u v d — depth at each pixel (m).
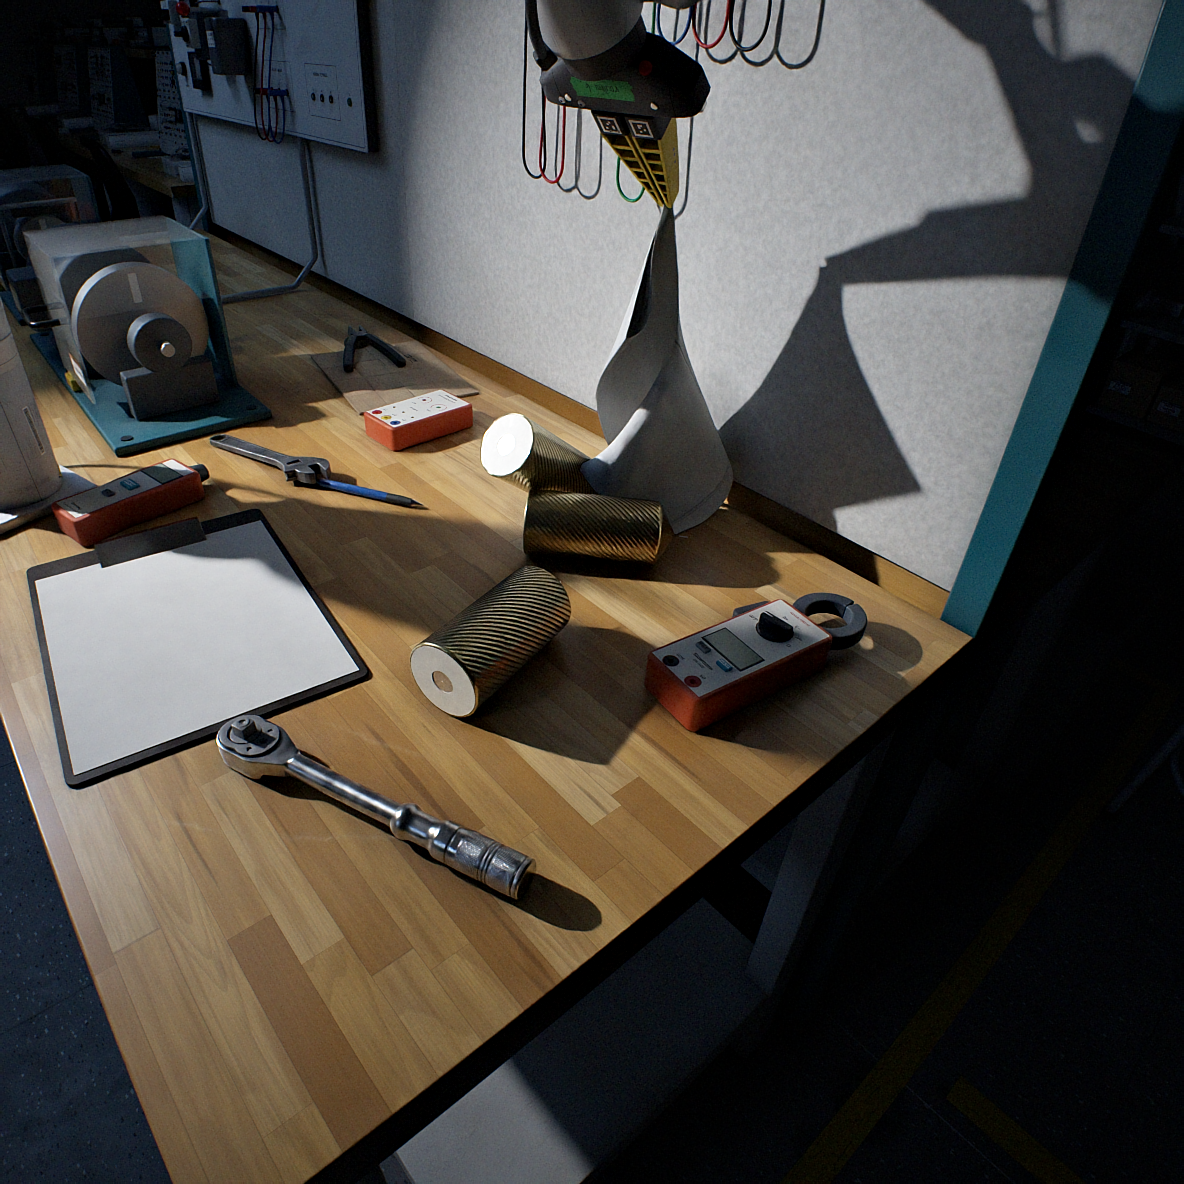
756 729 0.618
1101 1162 1.095
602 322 0.990
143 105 4.602
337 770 0.560
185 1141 0.363
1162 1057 1.225
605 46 0.507
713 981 1.092
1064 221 0.567
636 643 0.697
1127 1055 1.227
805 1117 1.142
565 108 0.858
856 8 0.620
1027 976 1.339
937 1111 1.153
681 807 0.551
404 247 1.283
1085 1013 1.286
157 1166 1.033
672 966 1.107
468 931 0.466
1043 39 0.532
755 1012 1.074
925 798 1.384
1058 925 1.424
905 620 0.747
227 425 1.002
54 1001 1.205
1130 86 0.504
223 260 1.704
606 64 0.526
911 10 0.590
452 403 1.028
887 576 0.841
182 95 1.735
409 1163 0.885
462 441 1.010
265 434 0.998
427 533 0.825
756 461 0.882
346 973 0.439
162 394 0.988
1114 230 0.533
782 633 0.652
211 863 0.491
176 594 0.710
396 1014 0.422
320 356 1.225
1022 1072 1.204
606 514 0.760
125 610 0.687
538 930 0.469
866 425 0.760
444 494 0.895
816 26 0.651
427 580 0.757
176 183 3.058
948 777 1.427
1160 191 0.506
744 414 0.871
